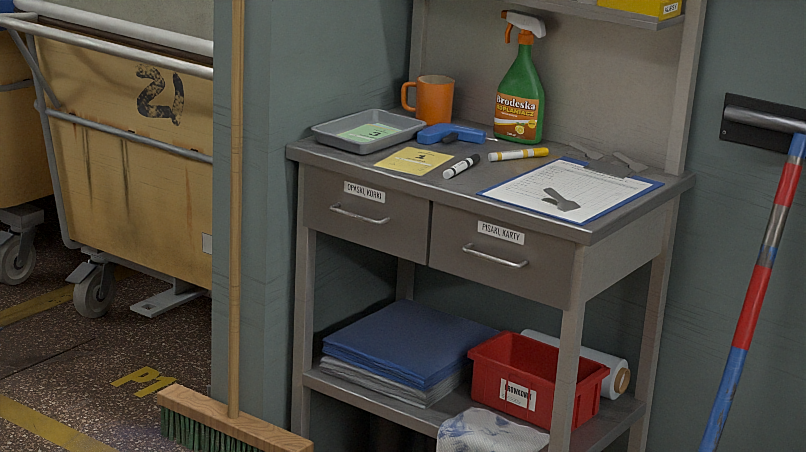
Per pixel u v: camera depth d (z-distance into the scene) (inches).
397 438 121.79
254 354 114.48
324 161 106.75
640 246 105.61
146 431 138.97
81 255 180.51
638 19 100.06
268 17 103.73
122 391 146.52
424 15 116.90
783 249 105.56
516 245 99.01
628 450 116.39
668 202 107.91
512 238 99.04
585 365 111.38
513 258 99.48
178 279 148.62
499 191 100.62
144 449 135.68
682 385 114.03
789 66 101.42
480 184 102.26
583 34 109.15
